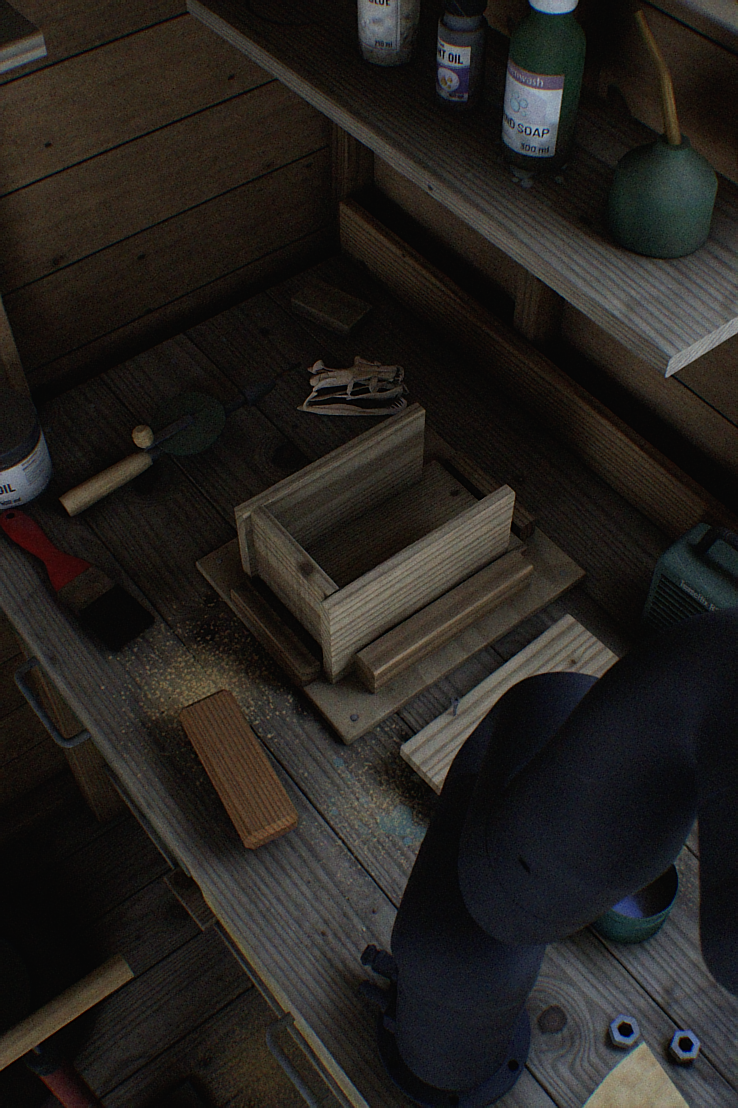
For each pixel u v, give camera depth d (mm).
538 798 588
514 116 972
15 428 1269
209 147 1394
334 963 1022
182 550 1289
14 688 1813
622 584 1263
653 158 903
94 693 1183
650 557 1284
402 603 1158
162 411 1350
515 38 931
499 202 980
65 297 1400
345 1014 996
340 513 1250
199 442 1322
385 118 1052
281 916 1048
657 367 886
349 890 1062
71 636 1223
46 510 1322
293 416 1407
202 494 1338
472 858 667
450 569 1178
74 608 1227
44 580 1265
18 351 1407
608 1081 856
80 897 1953
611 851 569
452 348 1476
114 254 1406
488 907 662
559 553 1272
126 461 1321
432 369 1454
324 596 1093
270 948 1030
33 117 1221
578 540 1298
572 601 1250
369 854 1083
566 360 1409
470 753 799
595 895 593
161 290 1491
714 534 1098
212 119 1370
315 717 1168
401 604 1158
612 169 1009
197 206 1442
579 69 940
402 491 1304
